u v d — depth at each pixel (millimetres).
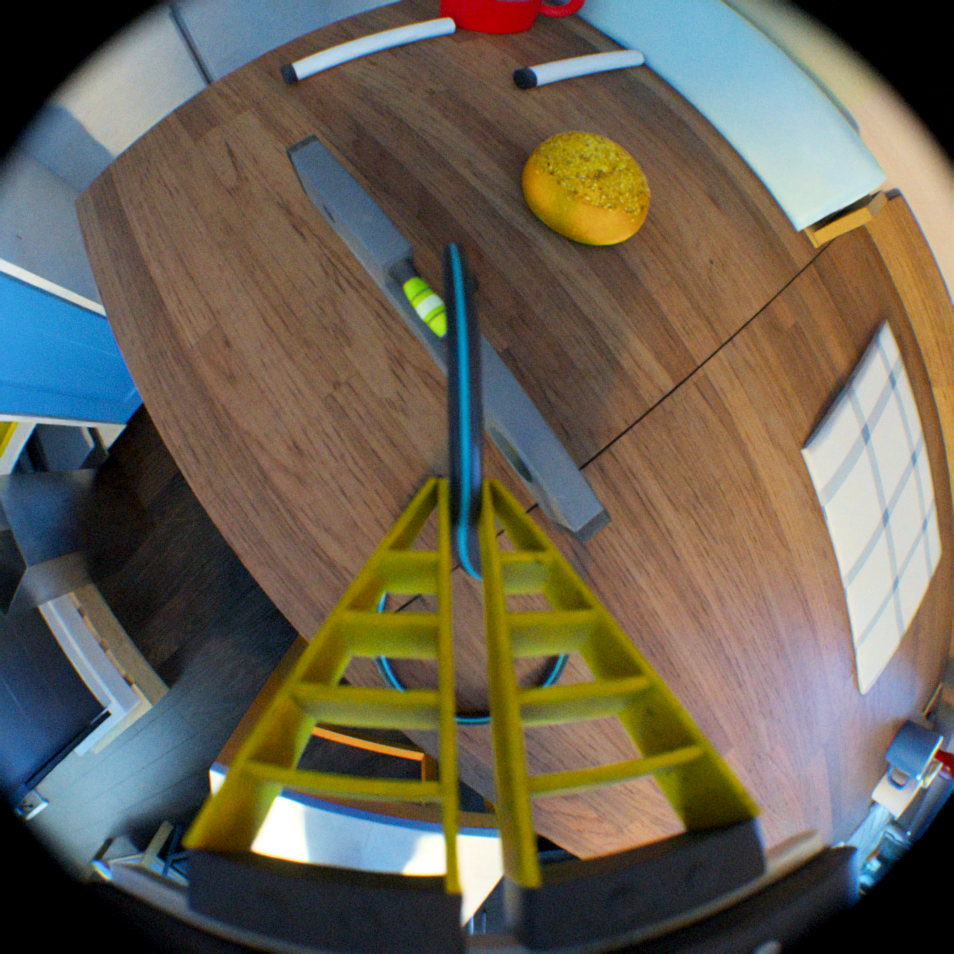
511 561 83
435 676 199
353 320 186
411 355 191
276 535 187
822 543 229
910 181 142
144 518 980
